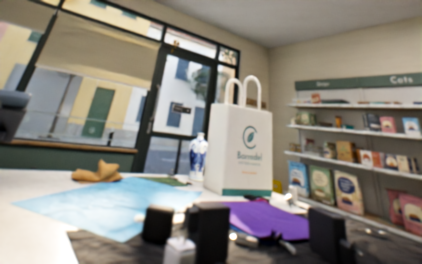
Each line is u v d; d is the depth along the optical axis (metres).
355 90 3.265
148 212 0.415
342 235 0.438
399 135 2.499
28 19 2.584
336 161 2.826
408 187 2.519
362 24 3.424
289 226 0.545
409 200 2.243
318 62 3.886
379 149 2.826
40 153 2.364
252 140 0.881
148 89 3.097
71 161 2.485
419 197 2.212
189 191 0.745
